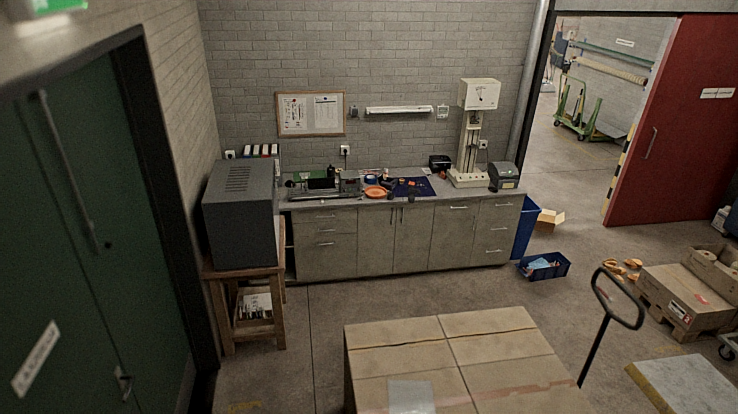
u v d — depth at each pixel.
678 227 5.092
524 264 4.279
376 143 4.081
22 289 1.278
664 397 2.991
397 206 3.698
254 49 3.475
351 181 3.586
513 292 4.006
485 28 3.705
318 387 3.064
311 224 3.642
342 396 3.005
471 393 2.204
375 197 3.641
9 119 1.270
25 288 1.292
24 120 1.332
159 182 2.365
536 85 3.929
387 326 2.595
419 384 2.242
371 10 3.475
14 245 1.256
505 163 3.932
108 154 1.917
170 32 2.484
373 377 2.278
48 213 1.435
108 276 1.839
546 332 3.578
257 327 3.283
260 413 2.878
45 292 1.390
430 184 3.931
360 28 3.531
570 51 12.508
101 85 1.892
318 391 3.036
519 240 4.297
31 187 1.353
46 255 1.408
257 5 3.317
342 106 3.828
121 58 2.022
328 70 3.659
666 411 2.928
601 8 3.658
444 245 4.010
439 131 4.130
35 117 1.398
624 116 7.282
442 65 3.806
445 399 2.170
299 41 3.502
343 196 3.649
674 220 5.167
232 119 3.732
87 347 1.628
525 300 3.914
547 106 9.368
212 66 3.486
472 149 3.907
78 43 1.401
